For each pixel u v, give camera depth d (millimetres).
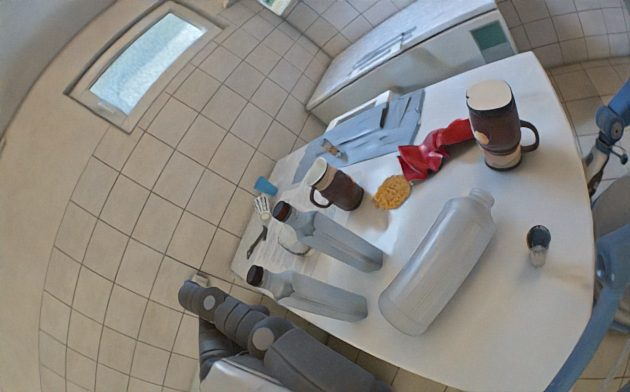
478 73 404
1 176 337
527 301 191
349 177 528
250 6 1264
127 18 751
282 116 1398
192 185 1064
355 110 818
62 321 553
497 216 276
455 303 274
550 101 233
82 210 708
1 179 338
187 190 1047
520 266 219
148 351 828
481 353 207
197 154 1083
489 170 315
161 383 826
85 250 705
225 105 1178
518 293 206
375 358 1131
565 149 200
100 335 683
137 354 788
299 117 1475
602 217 345
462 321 252
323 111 1449
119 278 804
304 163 965
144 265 890
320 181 496
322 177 492
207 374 91
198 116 1085
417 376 891
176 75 1049
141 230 896
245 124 1249
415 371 264
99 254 752
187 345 961
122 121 870
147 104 951
